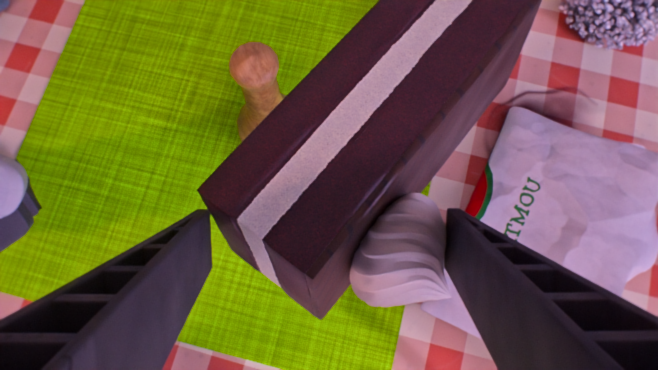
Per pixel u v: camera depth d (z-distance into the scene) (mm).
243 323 402
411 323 402
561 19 474
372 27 171
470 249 138
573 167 404
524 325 100
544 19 474
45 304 93
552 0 480
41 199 431
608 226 386
